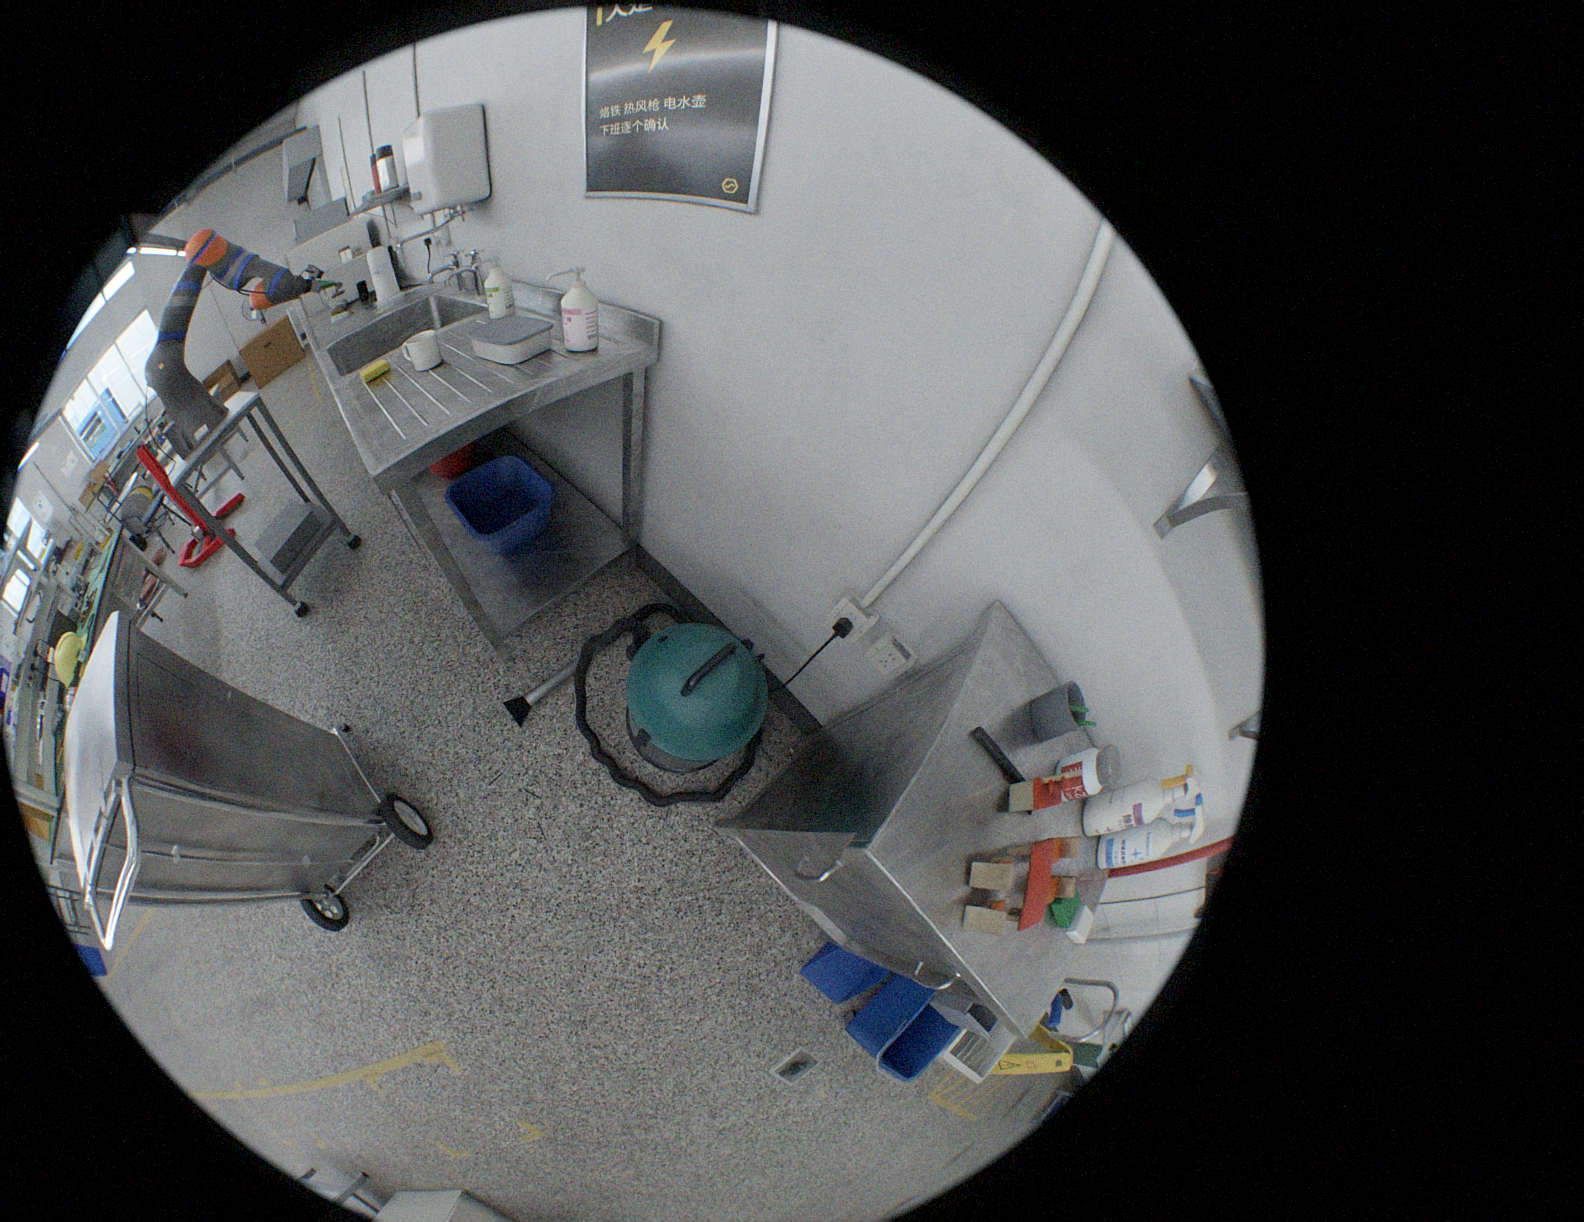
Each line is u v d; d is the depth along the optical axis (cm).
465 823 110.6
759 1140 52.4
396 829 90.9
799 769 87.0
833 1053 71.7
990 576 44.5
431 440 54.0
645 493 115.6
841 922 74.0
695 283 51.9
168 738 32.0
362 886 97.3
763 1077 70.1
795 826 56.1
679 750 86.3
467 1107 59.3
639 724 88.8
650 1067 74.8
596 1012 85.1
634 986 89.8
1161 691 17.9
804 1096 62.7
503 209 60.9
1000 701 36.7
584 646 97.3
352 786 92.4
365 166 62.1
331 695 126.0
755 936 96.7
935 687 50.0
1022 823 29.5
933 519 47.6
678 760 96.3
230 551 159.7
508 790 116.0
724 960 93.4
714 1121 60.5
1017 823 29.6
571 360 65.6
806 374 51.2
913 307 29.2
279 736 72.2
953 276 21.2
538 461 149.2
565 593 124.1
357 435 56.1
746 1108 62.9
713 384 68.1
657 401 84.1
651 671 85.9
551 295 75.9
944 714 37.7
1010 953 21.6
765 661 119.9
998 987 19.6
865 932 63.5
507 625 117.8
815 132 14.4
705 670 76.2
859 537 64.8
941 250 19.4
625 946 96.0
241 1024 48.3
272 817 50.6
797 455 64.8
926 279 24.5
